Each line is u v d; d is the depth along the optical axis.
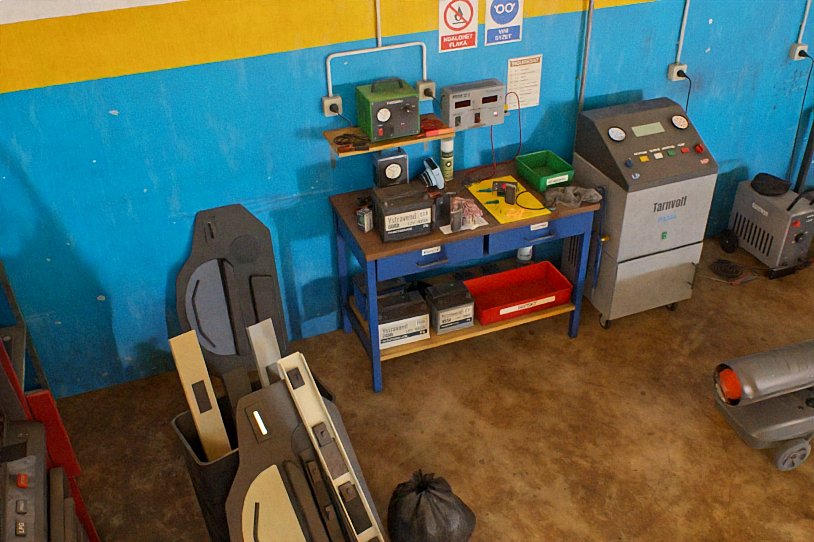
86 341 3.837
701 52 4.234
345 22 3.444
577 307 4.128
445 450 3.602
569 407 3.810
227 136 3.533
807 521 3.206
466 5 3.600
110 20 3.096
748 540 3.141
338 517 2.675
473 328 3.982
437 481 3.042
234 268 3.838
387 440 3.664
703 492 3.353
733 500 3.311
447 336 3.934
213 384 4.018
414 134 3.629
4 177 3.274
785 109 4.695
